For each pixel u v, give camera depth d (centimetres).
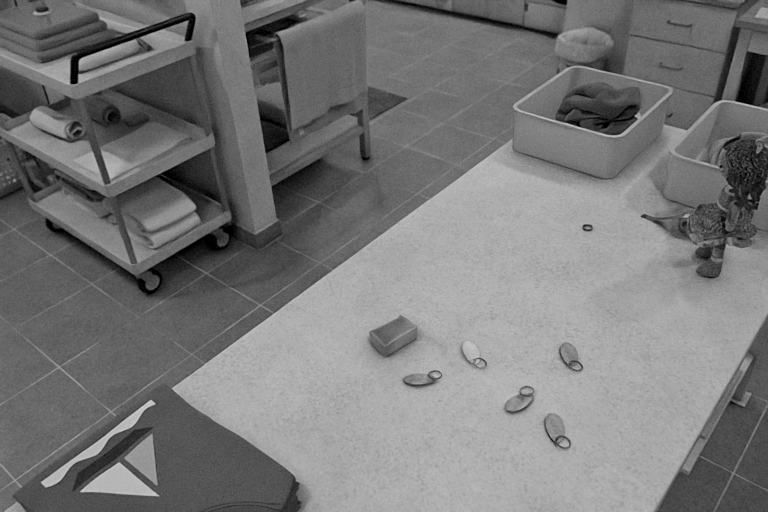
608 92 174.7
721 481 192.1
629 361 121.9
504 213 160.7
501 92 402.1
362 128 334.4
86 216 286.9
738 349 123.0
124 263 256.8
